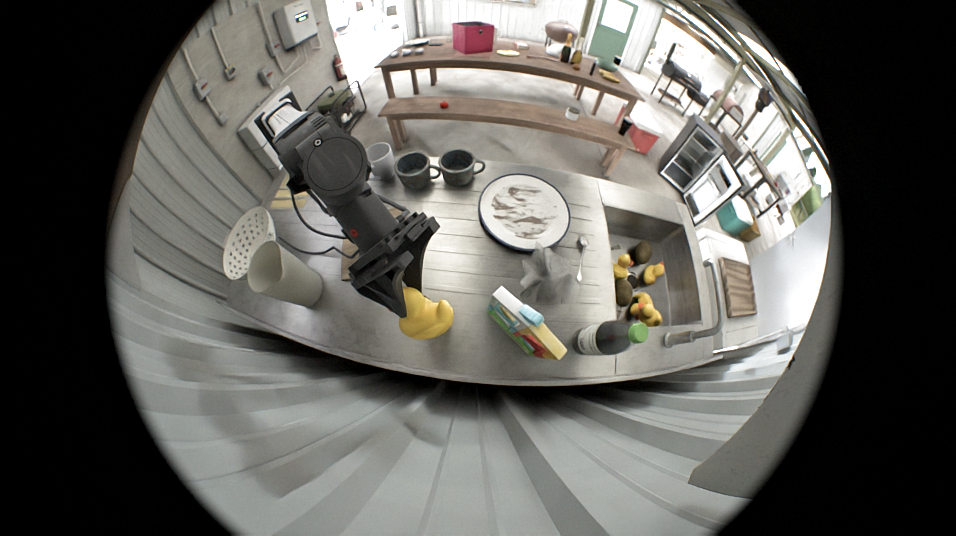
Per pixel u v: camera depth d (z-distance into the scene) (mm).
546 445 211
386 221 244
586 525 60
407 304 299
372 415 305
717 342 532
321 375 462
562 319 502
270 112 231
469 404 502
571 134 1546
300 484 77
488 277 540
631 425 249
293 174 194
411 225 243
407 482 139
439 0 2733
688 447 118
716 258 643
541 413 436
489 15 3119
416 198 621
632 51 3050
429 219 271
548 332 308
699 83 1962
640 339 279
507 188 629
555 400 574
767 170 1299
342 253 529
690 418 211
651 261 744
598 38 3081
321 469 113
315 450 141
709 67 2491
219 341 302
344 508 68
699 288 530
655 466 122
